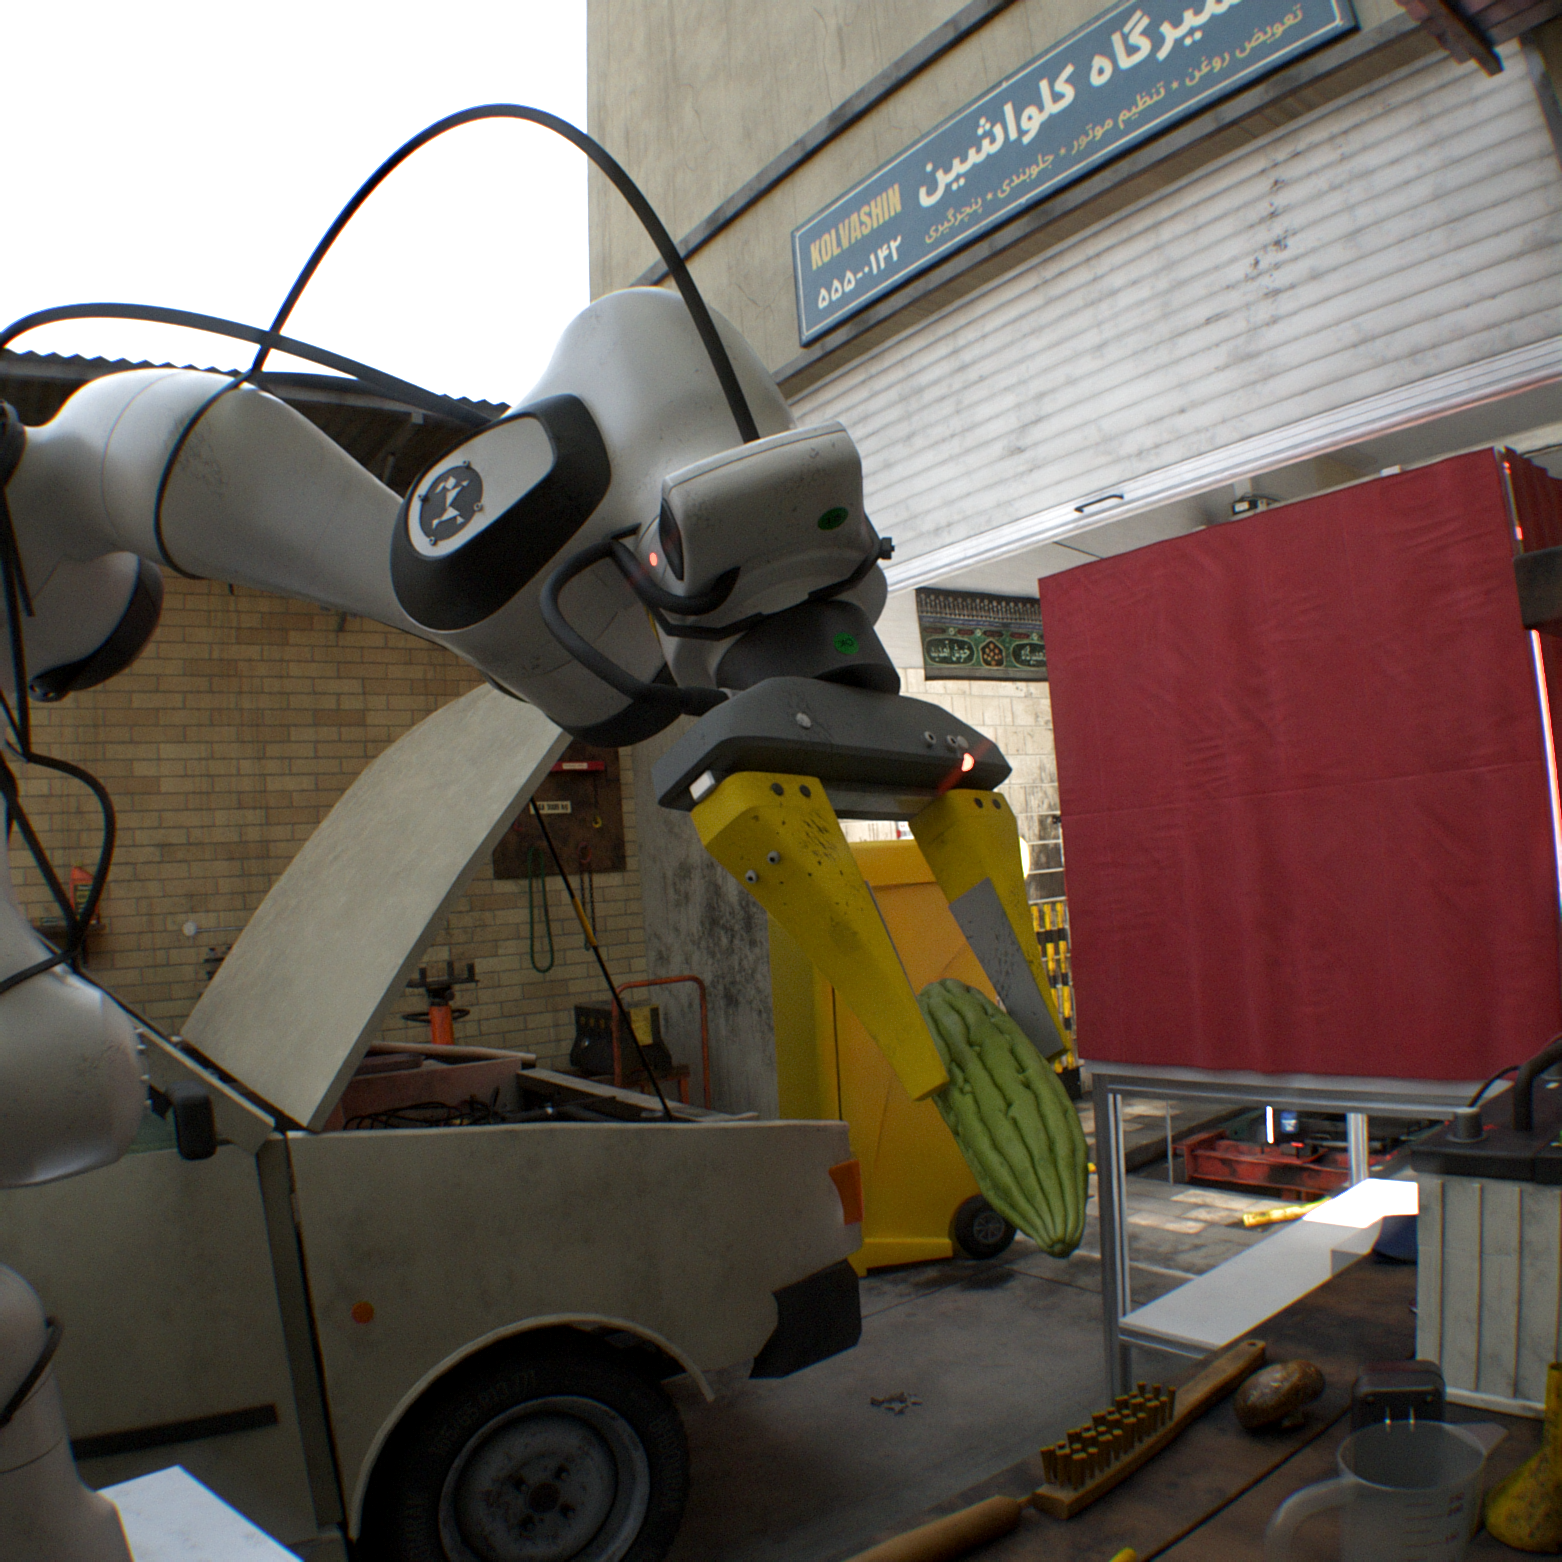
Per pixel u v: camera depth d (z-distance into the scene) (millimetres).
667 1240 1791
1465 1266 649
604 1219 1737
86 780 607
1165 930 2208
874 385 4376
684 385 442
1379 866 1853
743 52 4828
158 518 543
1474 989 1716
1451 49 2286
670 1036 5390
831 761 386
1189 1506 587
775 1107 4720
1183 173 3142
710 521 370
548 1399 1654
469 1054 3172
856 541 415
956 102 3761
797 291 4472
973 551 3972
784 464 369
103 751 4194
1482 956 1711
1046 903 5659
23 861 3962
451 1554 1528
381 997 1609
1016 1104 315
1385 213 2697
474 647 466
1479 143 2461
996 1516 582
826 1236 2010
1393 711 1828
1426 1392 550
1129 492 3432
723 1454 2288
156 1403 1300
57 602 619
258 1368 1389
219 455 541
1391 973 1831
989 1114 317
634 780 5616
